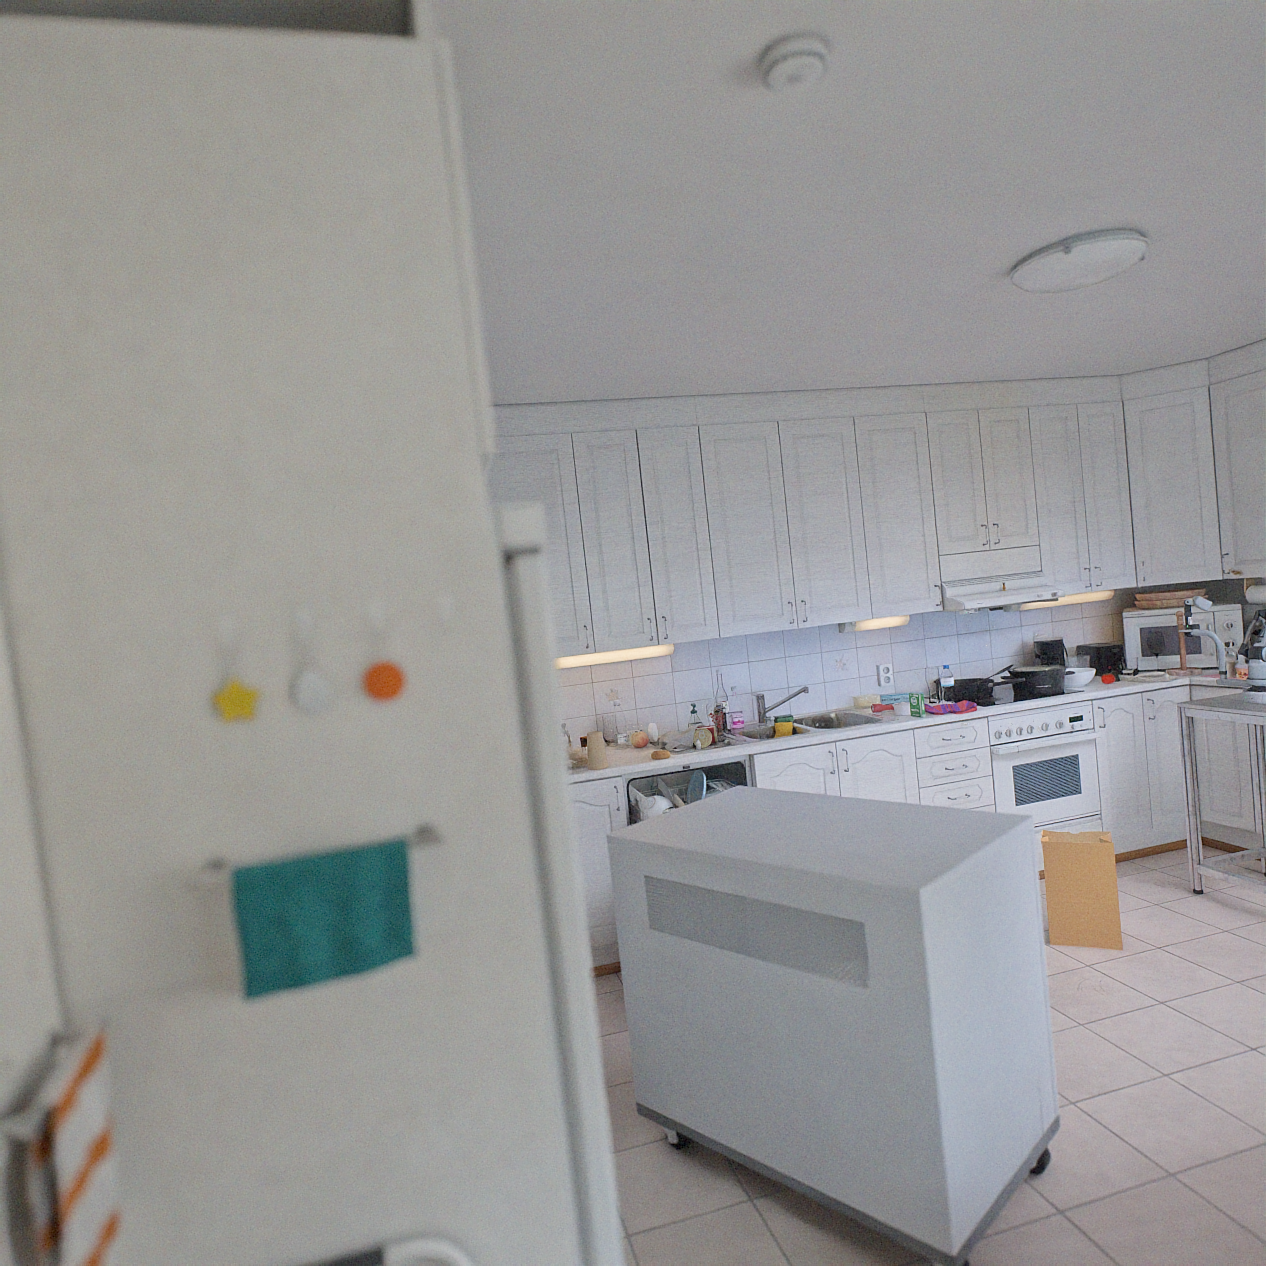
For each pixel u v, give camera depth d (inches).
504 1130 46.81
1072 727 166.28
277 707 43.47
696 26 54.52
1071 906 138.12
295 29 50.89
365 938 42.39
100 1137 37.88
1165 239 102.41
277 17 49.75
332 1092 44.51
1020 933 84.79
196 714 42.53
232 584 42.83
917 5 54.80
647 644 155.82
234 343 42.63
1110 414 180.44
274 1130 43.83
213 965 42.95
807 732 159.51
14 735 39.90
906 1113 74.42
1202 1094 98.48
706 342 124.56
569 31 53.69
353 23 50.91
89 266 40.97
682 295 103.71
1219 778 169.60
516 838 46.66
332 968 42.26
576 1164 49.05
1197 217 96.45
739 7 53.16
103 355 41.19
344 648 44.22
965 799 160.96
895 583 168.29
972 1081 76.36
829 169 75.61
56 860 41.11
